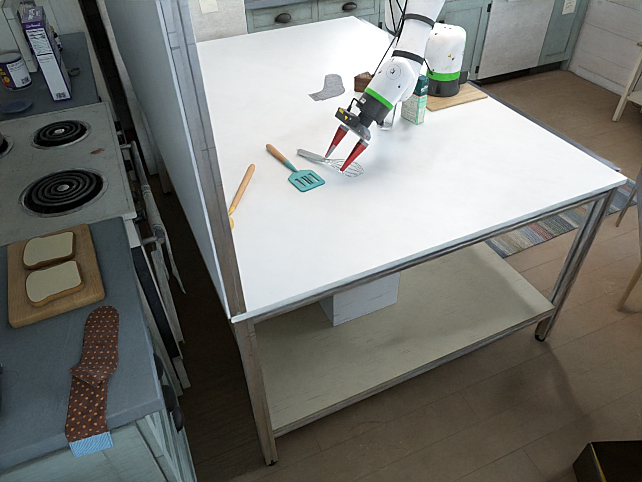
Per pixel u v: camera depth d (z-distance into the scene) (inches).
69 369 37.22
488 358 79.55
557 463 66.59
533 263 95.85
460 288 78.87
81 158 60.71
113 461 37.02
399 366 68.06
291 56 92.95
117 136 64.98
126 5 45.62
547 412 72.22
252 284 48.02
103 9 94.42
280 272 49.19
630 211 107.40
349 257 50.61
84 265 44.62
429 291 78.53
